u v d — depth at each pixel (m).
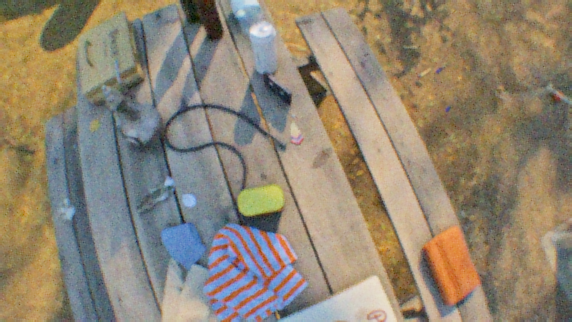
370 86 1.183
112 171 0.775
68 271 0.969
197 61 0.870
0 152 1.574
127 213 0.744
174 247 0.715
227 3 0.937
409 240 1.018
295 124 0.811
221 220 0.742
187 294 0.666
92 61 0.779
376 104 1.161
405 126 1.136
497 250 1.413
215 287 0.650
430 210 1.046
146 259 0.712
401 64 1.724
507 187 1.512
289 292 0.690
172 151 0.791
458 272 0.928
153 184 0.766
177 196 0.787
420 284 0.973
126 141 0.800
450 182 1.524
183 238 0.719
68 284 0.955
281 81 0.848
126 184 0.765
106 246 0.717
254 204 0.673
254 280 0.660
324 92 1.660
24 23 1.891
